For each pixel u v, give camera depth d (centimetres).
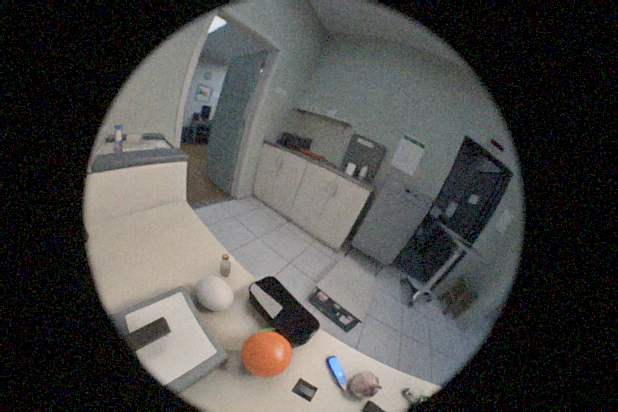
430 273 194.8
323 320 102.5
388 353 83.7
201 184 209.0
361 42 132.4
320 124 203.0
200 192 189.9
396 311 126.8
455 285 141.6
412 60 112.0
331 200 169.1
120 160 25.6
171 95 73.7
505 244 98.6
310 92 194.7
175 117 87.7
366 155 172.1
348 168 161.7
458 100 101.2
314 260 161.7
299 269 143.2
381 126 164.3
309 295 111.6
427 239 262.6
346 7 83.0
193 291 24.2
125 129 56.7
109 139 34.3
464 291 120.6
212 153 211.5
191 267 28.4
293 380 16.8
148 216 32.8
